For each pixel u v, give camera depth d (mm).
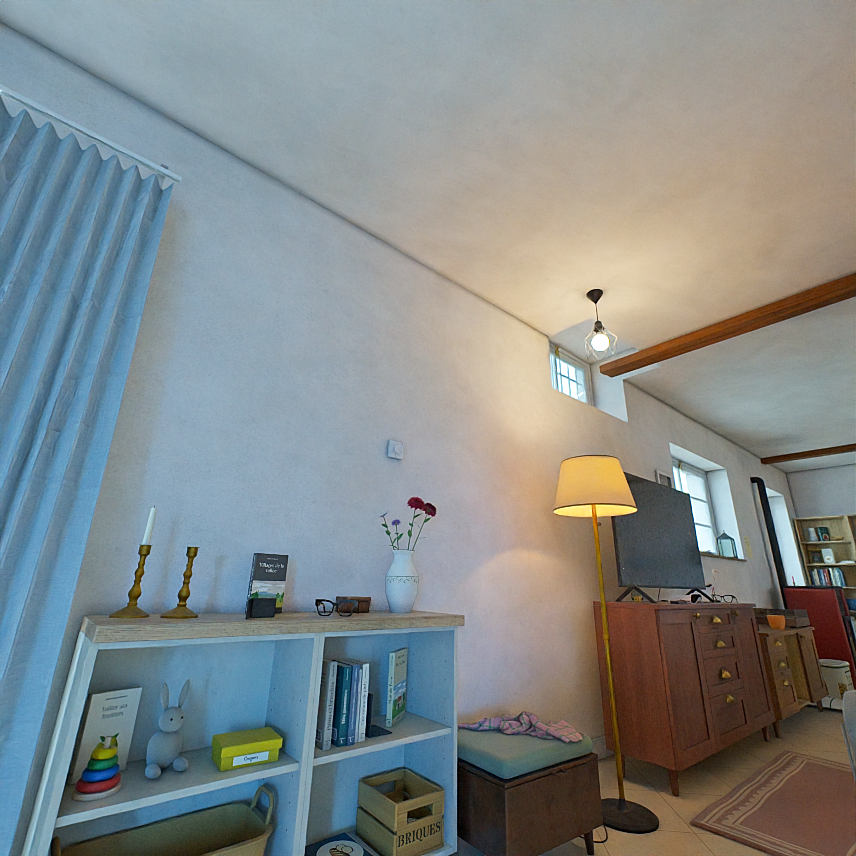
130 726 1254
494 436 2727
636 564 2788
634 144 1927
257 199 2053
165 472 1548
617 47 1584
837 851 1726
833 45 1560
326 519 1890
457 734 1780
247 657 1542
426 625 1646
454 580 2254
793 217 2278
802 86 1689
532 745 1680
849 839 1813
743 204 2210
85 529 1240
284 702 1461
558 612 2713
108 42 1611
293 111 1831
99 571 1369
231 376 1777
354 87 1735
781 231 2369
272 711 1508
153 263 1541
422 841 1501
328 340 2116
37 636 1149
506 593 2468
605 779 2344
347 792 1645
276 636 1342
